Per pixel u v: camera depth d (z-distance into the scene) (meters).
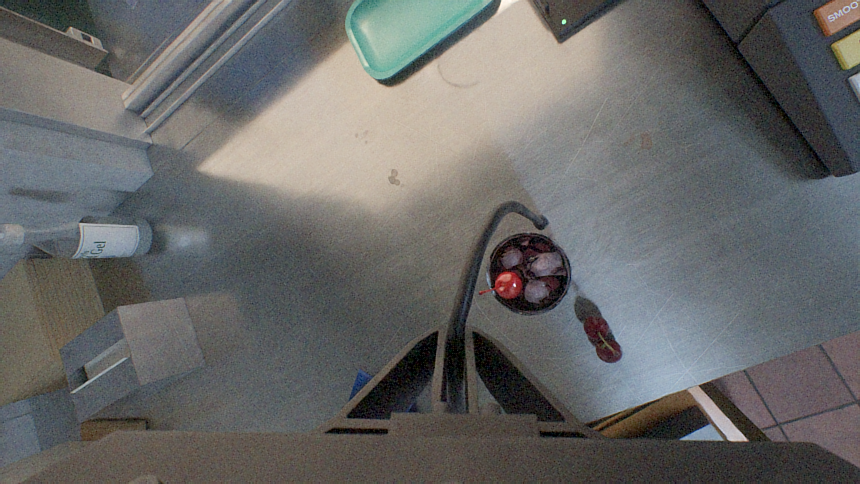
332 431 0.083
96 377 0.530
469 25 0.447
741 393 1.090
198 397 0.592
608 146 0.390
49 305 0.620
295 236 0.532
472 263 0.112
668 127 0.371
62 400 0.722
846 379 1.008
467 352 0.098
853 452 1.000
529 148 0.418
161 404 0.622
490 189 0.433
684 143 0.365
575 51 0.404
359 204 0.495
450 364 0.113
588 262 0.393
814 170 0.330
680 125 0.367
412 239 0.467
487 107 0.437
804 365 1.041
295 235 0.532
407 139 0.473
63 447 0.657
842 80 0.288
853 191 0.320
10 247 0.650
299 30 0.539
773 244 0.339
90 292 0.680
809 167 0.331
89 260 0.703
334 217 0.509
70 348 0.557
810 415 1.035
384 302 0.478
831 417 1.018
